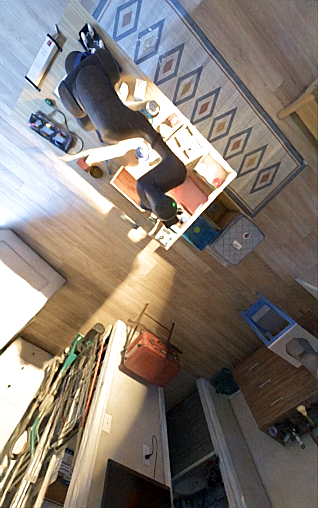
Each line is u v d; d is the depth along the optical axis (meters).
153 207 0.587
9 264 1.778
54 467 1.476
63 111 1.157
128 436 1.442
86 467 1.126
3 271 1.674
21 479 1.514
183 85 1.710
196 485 2.388
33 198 2.014
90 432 1.291
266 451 2.185
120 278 2.330
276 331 2.623
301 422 1.953
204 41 1.614
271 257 2.266
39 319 2.509
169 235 1.346
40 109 1.152
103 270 2.293
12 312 1.497
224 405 2.712
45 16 1.554
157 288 2.382
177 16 1.560
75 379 2.202
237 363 2.805
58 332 2.581
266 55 1.653
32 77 1.075
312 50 1.646
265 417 2.005
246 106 1.768
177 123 1.176
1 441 1.697
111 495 1.033
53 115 1.163
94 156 1.239
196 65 1.665
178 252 2.230
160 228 1.368
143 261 2.261
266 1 1.541
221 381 2.835
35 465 1.533
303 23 1.588
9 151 1.867
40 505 1.310
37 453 1.593
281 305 2.487
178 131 1.185
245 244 1.996
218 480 2.222
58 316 2.498
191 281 2.356
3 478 1.799
